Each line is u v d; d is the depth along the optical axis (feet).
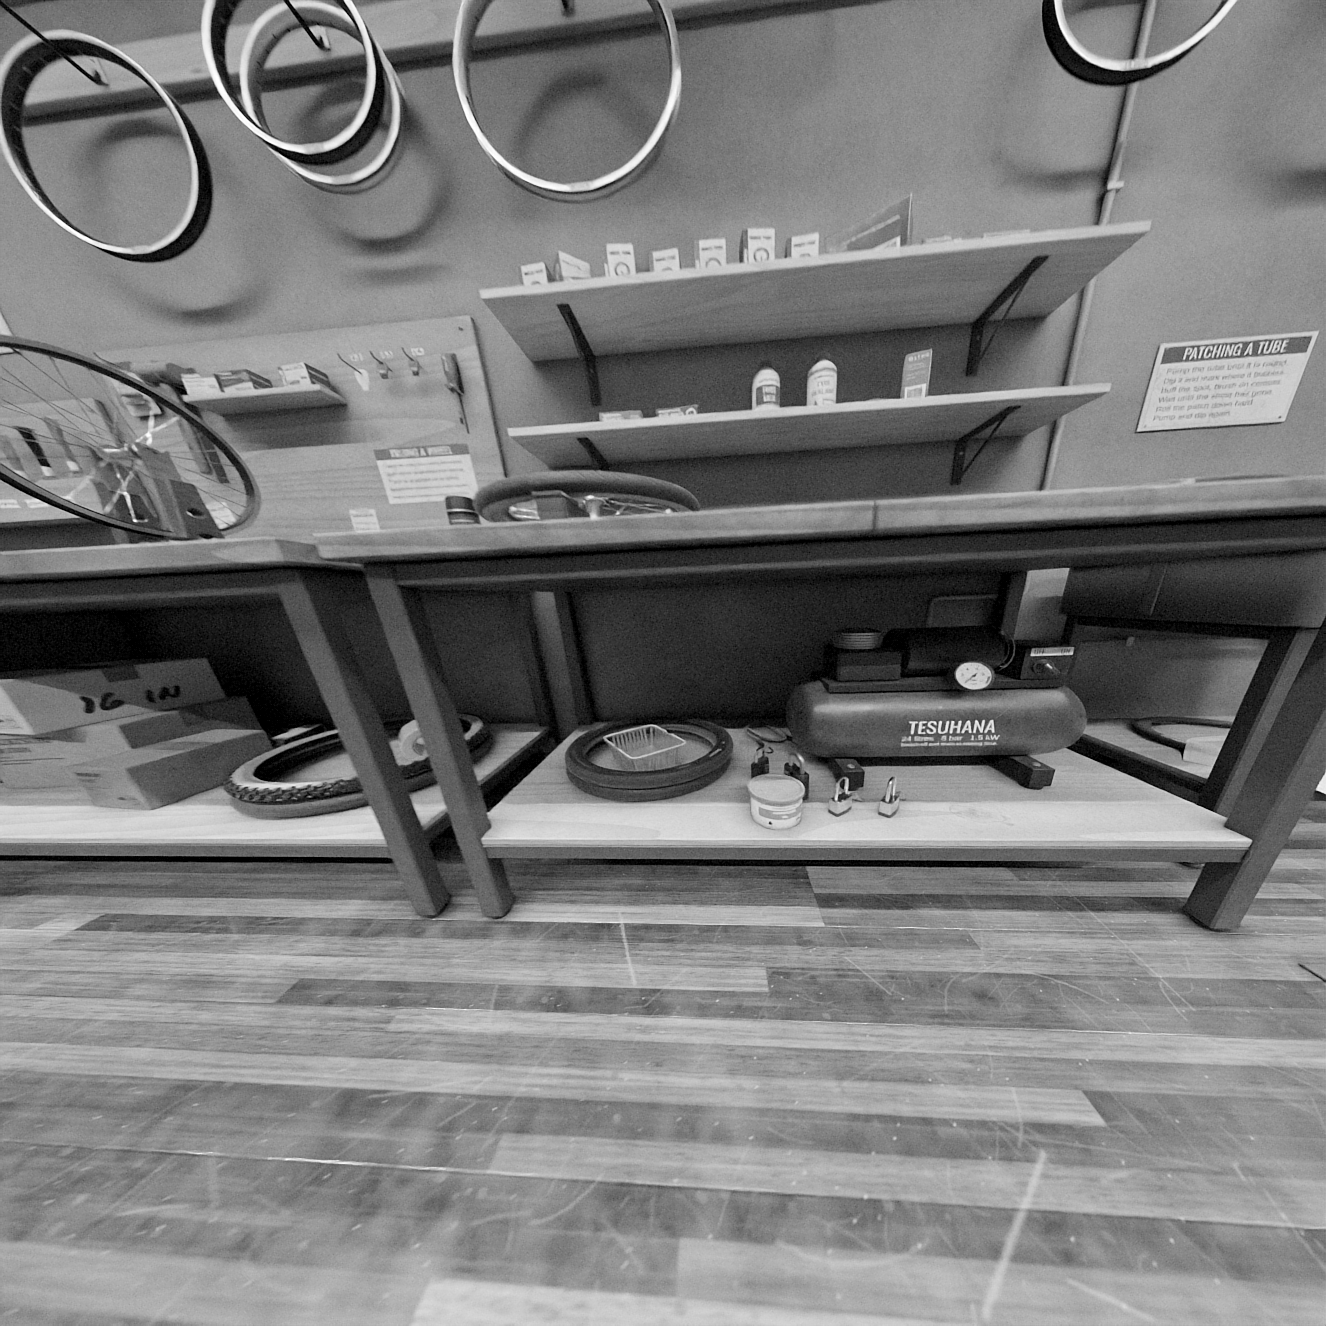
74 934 2.254
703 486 3.211
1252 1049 1.472
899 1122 1.312
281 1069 1.541
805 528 1.328
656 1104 1.386
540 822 2.164
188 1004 1.817
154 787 2.501
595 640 3.725
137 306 3.006
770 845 1.951
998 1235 1.076
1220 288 2.616
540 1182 1.211
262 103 2.574
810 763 2.765
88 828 2.303
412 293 2.878
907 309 2.587
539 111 2.512
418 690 1.738
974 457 2.849
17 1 2.475
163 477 2.486
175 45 2.459
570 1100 1.407
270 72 2.490
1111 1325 0.939
